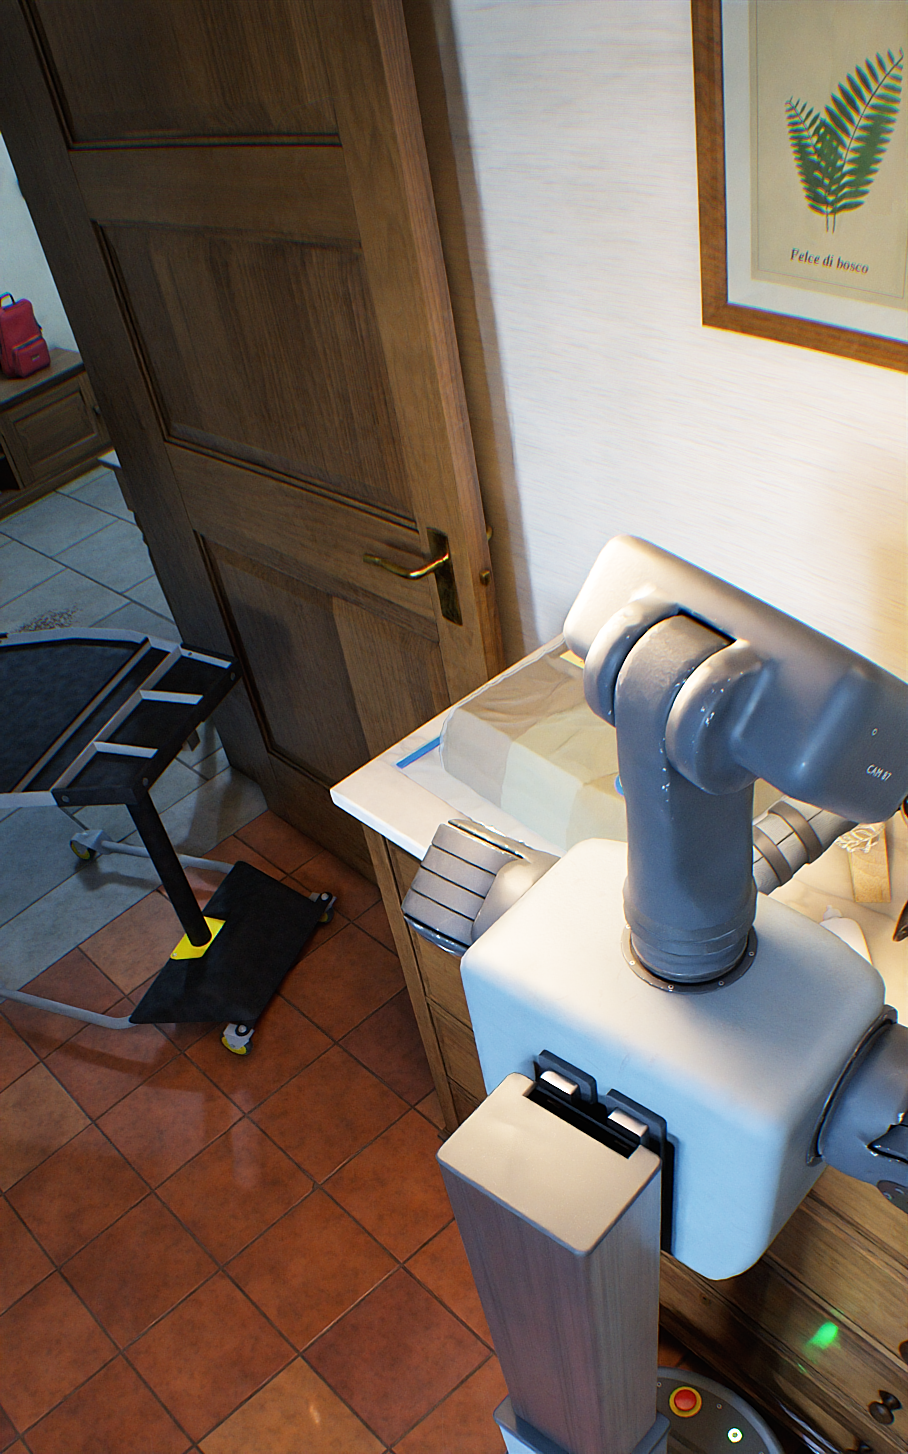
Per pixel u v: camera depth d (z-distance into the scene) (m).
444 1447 1.877
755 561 1.370
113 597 3.854
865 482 1.165
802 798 0.481
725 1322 1.649
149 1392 2.024
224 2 1.152
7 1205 2.330
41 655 2.271
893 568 1.215
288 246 1.409
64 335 4.547
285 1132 2.324
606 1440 0.886
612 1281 0.675
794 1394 1.616
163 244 1.616
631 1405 0.889
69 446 4.543
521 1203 0.638
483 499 1.692
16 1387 2.069
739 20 0.886
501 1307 0.799
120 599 3.834
